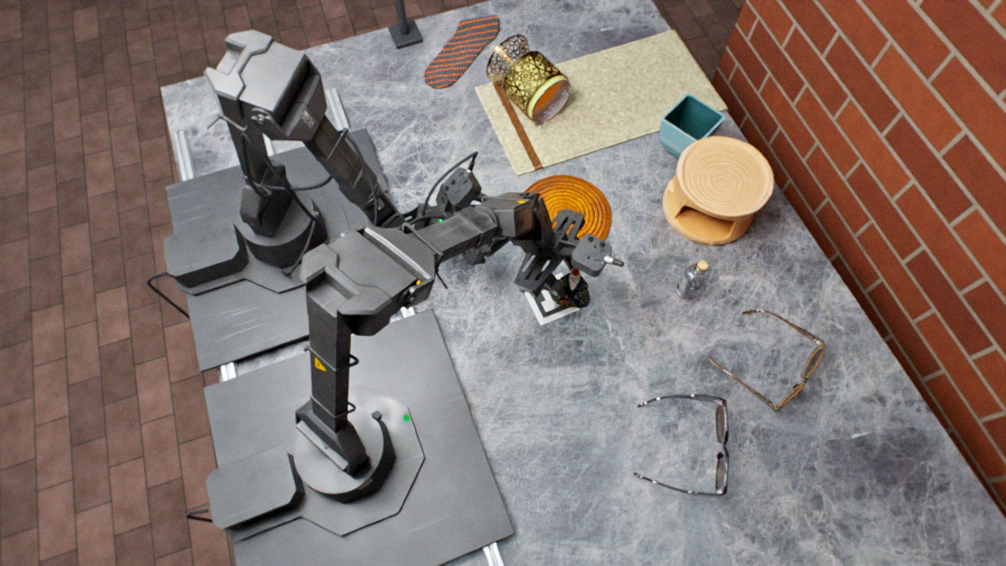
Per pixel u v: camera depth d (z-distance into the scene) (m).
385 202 0.878
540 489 0.933
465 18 1.350
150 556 1.712
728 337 1.043
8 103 2.376
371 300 0.571
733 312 1.063
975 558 0.903
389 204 0.886
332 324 0.584
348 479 0.831
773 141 1.580
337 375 0.651
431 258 0.649
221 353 0.989
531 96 1.144
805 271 1.099
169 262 0.996
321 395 0.706
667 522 0.917
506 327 1.044
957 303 1.191
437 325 1.015
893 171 1.242
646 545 0.903
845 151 1.351
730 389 1.005
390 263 0.610
